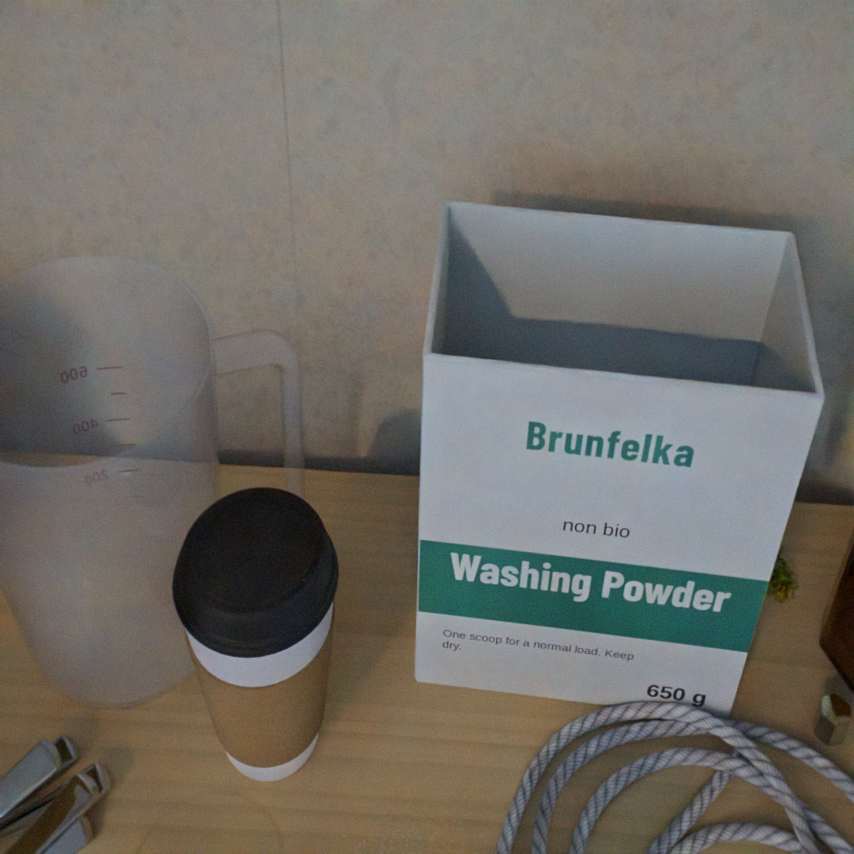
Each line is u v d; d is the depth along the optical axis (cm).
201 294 58.8
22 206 56.2
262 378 61.9
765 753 52.2
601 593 48.7
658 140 52.3
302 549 44.6
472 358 42.1
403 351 60.3
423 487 46.1
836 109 51.1
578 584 48.5
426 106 51.8
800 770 51.7
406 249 56.5
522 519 46.6
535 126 52.1
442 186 54.2
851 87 50.4
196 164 54.2
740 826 49.3
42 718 52.2
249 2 49.4
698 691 51.9
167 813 49.5
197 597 43.0
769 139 52.0
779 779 49.6
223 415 63.7
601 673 51.9
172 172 54.5
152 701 52.9
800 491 65.0
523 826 49.5
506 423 43.5
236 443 65.0
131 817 49.4
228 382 62.2
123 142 53.7
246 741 47.5
